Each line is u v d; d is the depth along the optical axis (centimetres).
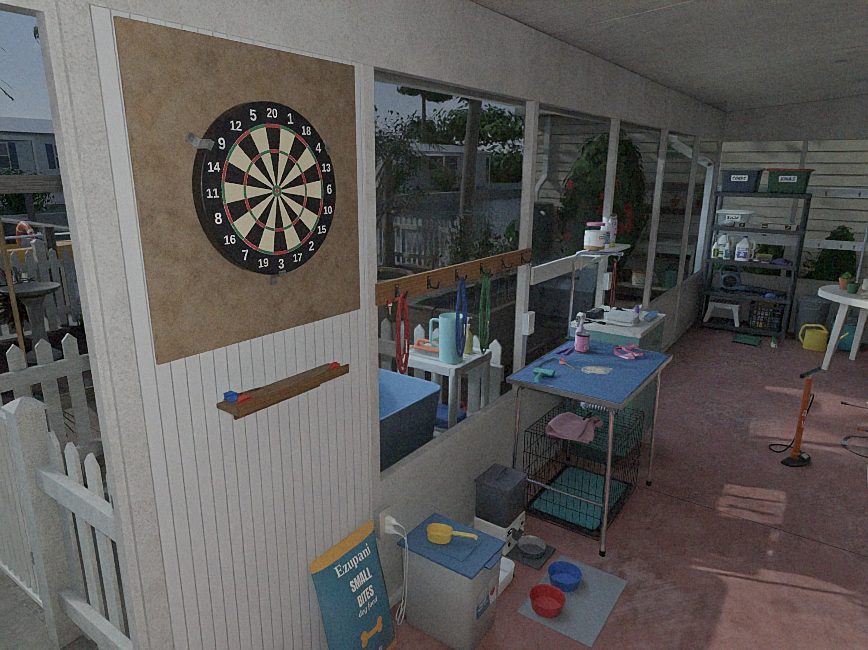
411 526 251.4
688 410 448.5
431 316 513.3
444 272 234.6
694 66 381.8
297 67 159.6
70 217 121.1
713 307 674.3
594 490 326.7
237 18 143.9
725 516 312.3
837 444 395.7
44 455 207.4
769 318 651.2
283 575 188.6
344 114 176.7
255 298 160.3
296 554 192.0
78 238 121.1
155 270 135.6
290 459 182.8
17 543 238.3
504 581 253.6
